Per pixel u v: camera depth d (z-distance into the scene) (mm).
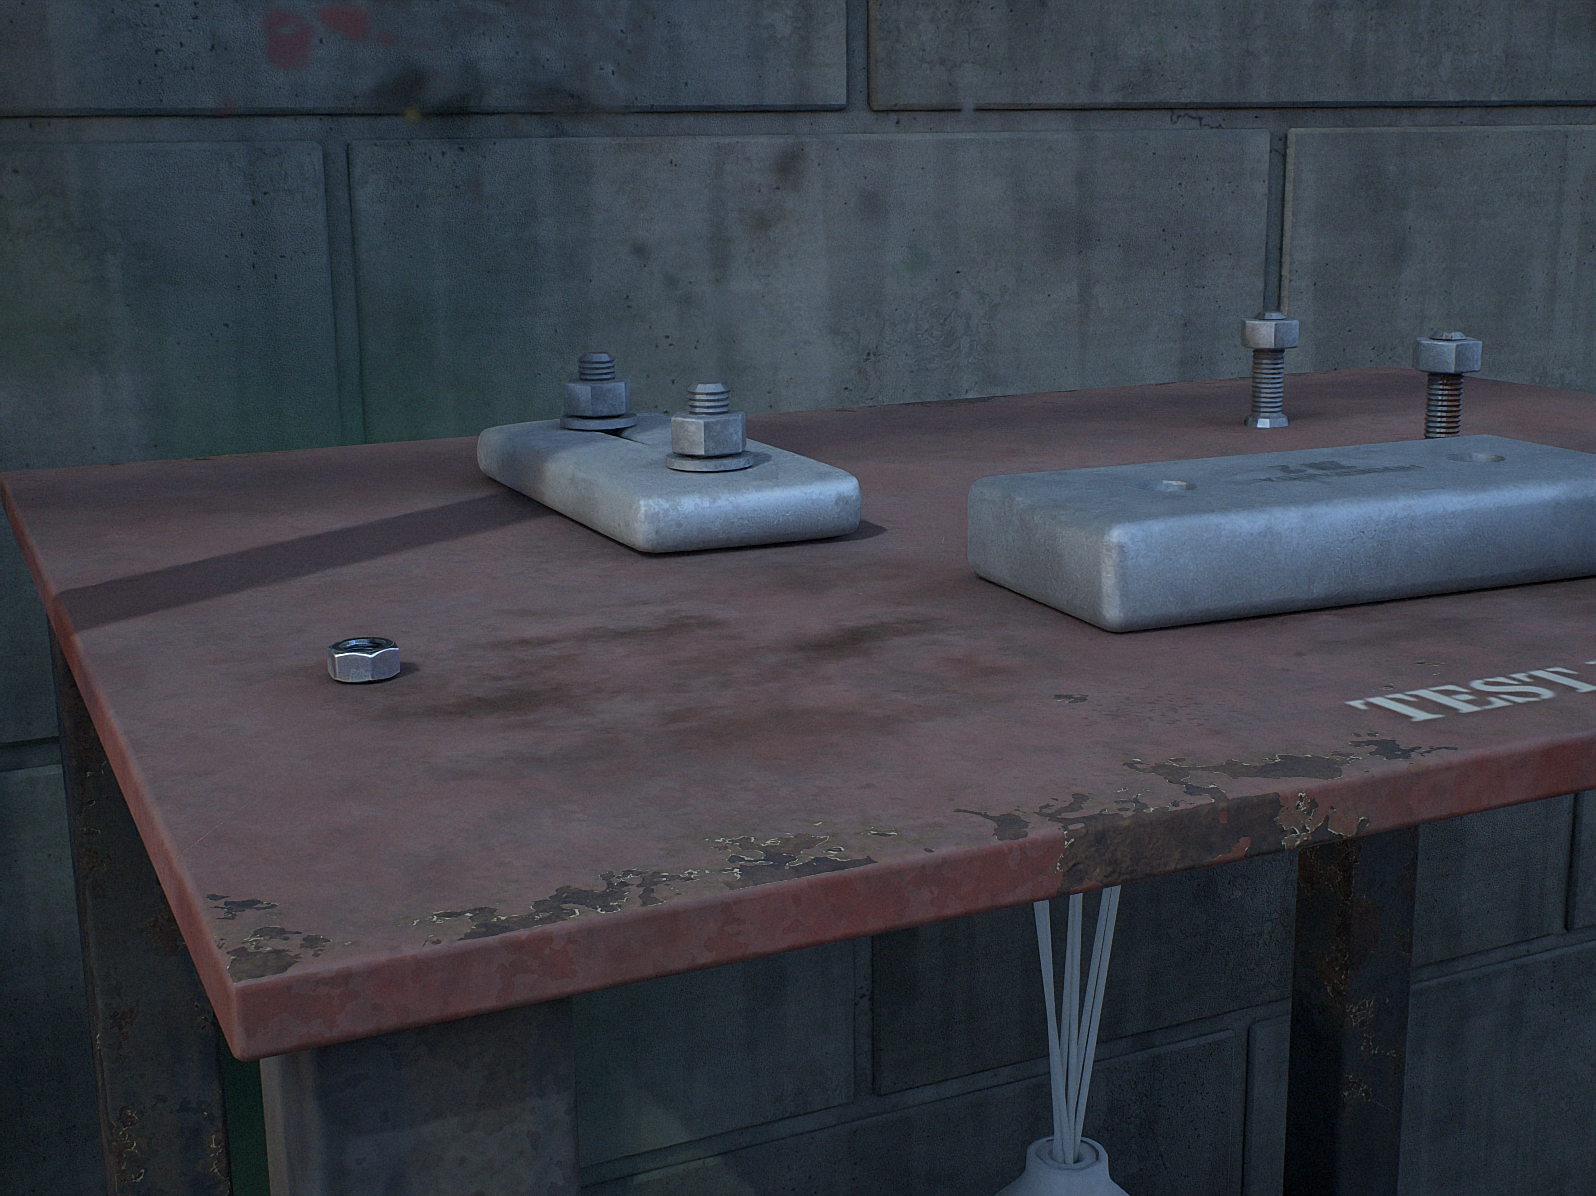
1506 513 448
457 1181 280
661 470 526
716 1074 900
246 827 307
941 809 311
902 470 632
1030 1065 983
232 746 349
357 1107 271
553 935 268
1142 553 413
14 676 733
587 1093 874
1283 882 1025
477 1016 276
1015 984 963
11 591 726
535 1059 282
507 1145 283
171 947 663
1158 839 310
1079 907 699
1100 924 727
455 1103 278
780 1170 926
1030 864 300
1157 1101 1018
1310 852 914
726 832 302
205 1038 674
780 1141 925
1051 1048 718
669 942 276
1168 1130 1025
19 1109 767
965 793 318
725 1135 914
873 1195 952
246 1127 805
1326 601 434
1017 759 334
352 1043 269
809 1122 932
